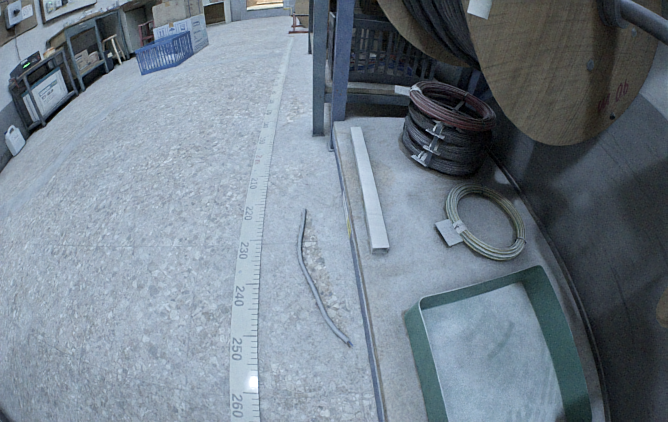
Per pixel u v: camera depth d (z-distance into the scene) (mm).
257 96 954
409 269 362
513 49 133
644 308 156
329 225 533
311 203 571
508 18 114
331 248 495
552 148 397
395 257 375
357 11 817
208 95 978
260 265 459
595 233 296
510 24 117
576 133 200
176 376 299
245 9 3351
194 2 1410
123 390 250
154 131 776
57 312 293
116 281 388
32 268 331
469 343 284
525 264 372
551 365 243
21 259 330
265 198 570
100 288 368
